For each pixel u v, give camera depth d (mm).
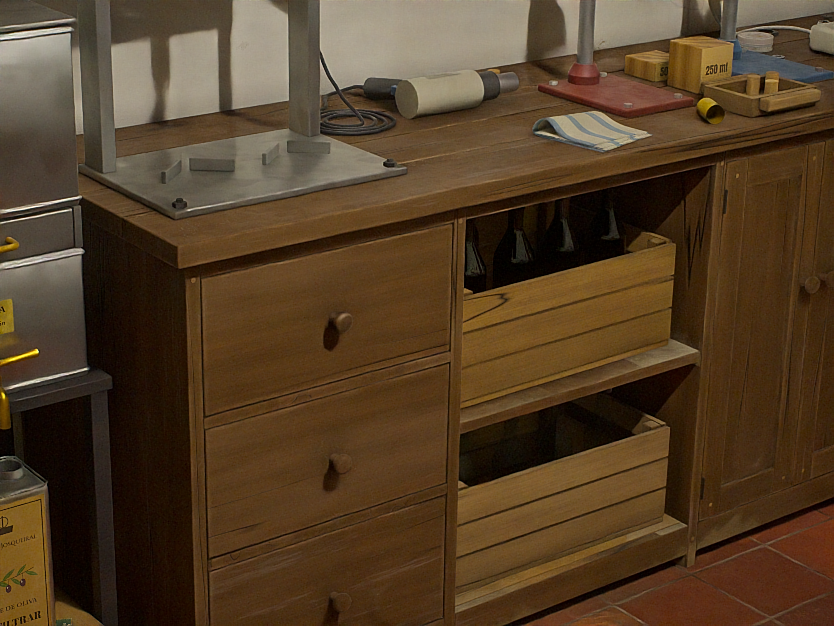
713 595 3394
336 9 3331
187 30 3154
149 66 3129
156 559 2857
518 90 3415
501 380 3114
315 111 3031
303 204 2732
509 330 3091
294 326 2742
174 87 3171
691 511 3450
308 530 2878
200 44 3178
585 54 3397
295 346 2754
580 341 3209
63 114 2575
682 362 3315
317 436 2833
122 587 2979
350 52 3378
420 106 3180
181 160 2898
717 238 3267
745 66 3570
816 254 3453
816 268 3465
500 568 3242
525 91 3409
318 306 2759
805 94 3289
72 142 2597
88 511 3026
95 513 2789
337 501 2897
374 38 3402
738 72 3521
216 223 2640
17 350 2641
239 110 3243
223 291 2644
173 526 2786
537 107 3299
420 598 3075
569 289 3153
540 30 3647
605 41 3764
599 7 3726
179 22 3140
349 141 3064
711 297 3305
